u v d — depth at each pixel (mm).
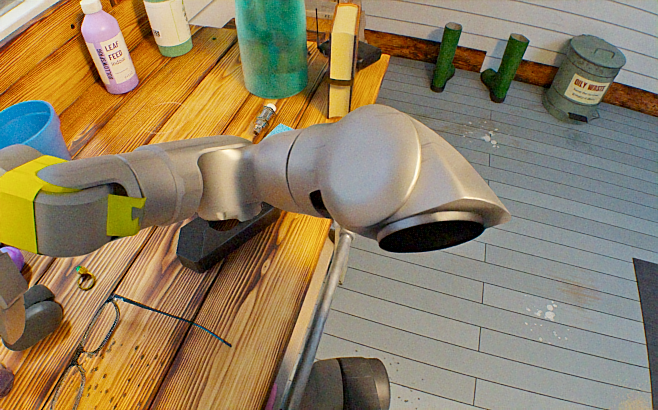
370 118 204
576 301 1340
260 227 472
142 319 407
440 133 1894
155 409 351
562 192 1665
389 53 2324
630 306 1322
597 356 1212
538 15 1894
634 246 1487
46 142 470
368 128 201
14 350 363
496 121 1960
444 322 1296
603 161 1796
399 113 196
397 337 1263
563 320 1295
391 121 194
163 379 373
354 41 506
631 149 1858
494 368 1198
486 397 1143
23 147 240
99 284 432
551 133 1914
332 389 507
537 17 1903
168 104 638
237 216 333
